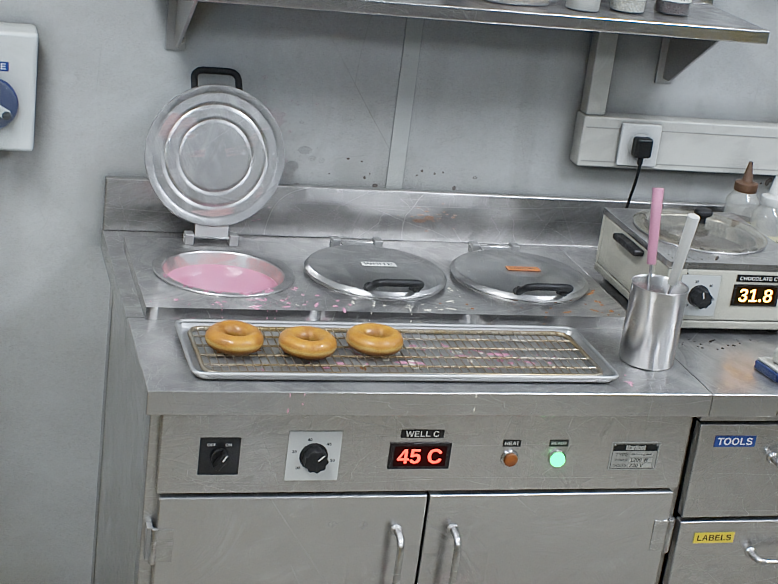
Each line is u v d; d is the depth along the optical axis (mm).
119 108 2838
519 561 2568
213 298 2573
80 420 3041
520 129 3052
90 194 2883
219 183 2809
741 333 2793
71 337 2975
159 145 2771
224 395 2289
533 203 3097
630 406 2474
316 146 2959
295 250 2853
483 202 3069
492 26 2960
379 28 2906
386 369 2435
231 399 2294
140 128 2861
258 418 2355
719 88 3128
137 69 2820
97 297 2959
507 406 2417
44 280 2920
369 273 2710
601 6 2861
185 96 2769
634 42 3045
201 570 2424
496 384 2436
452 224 3069
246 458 2375
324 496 2433
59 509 3099
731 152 3135
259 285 2723
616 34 2992
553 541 2571
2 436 3013
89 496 3105
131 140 2865
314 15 2866
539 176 3099
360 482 2440
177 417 2321
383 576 2512
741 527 2658
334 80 2921
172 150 2778
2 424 3004
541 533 2559
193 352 2405
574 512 2560
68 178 2861
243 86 2881
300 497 2421
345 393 2338
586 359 2563
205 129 2789
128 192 2881
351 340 2454
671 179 3175
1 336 2939
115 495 2745
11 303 2920
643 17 2801
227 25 2833
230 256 2795
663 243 2783
